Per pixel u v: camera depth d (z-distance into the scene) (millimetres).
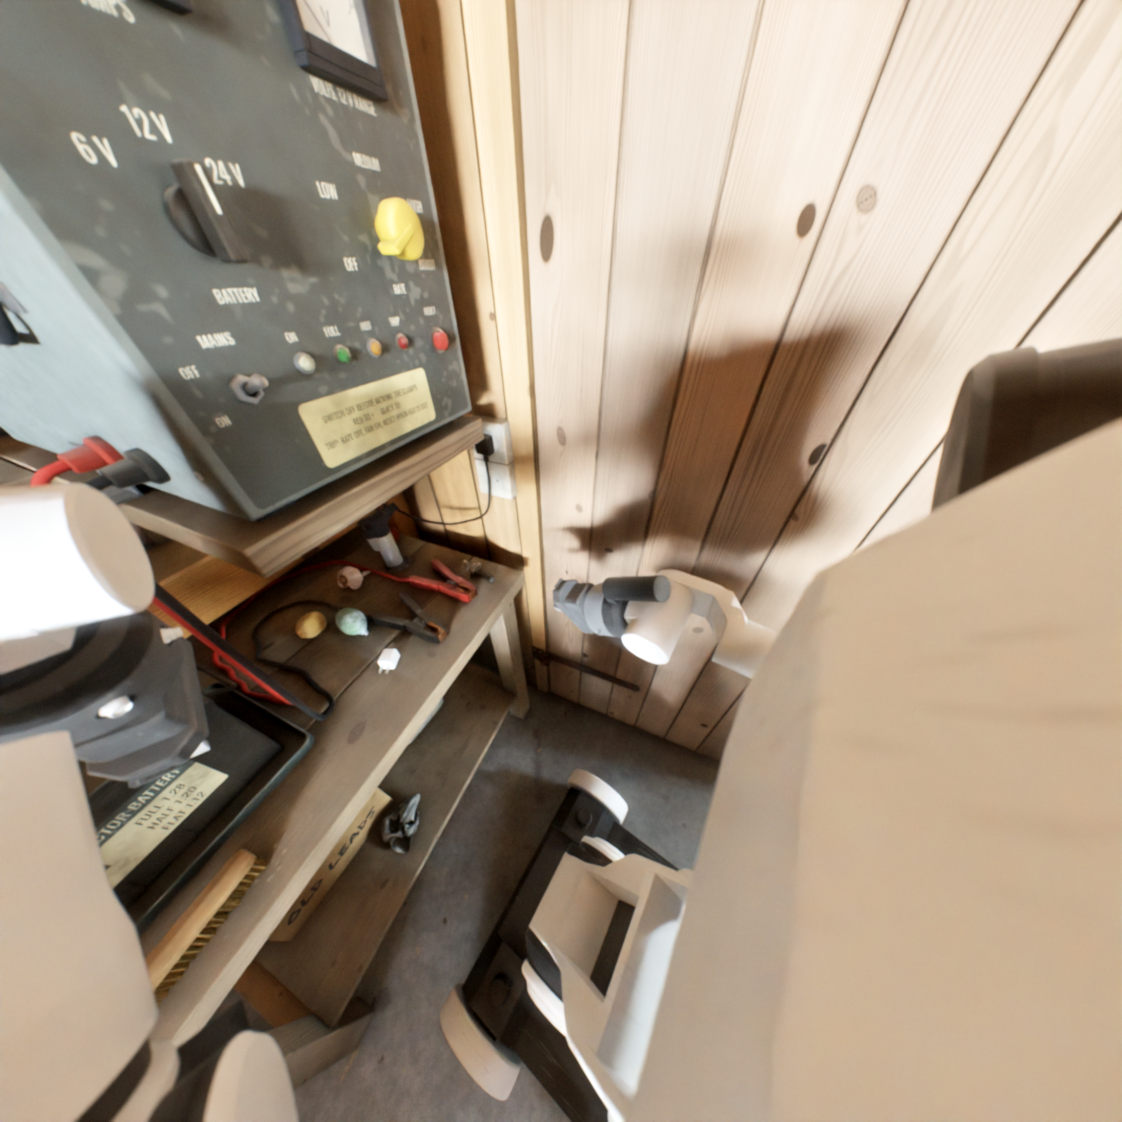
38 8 158
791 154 337
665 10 314
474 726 1089
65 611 142
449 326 435
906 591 69
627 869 392
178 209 206
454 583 768
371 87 277
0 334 219
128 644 191
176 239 213
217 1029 140
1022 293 336
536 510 774
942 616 60
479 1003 689
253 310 256
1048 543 58
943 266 344
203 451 251
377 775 517
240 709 571
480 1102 720
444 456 493
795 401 462
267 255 255
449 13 366
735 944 59
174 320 221
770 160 344
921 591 67
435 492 890
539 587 958
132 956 134
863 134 314
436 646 673
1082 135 277
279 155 246
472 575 800
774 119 328
